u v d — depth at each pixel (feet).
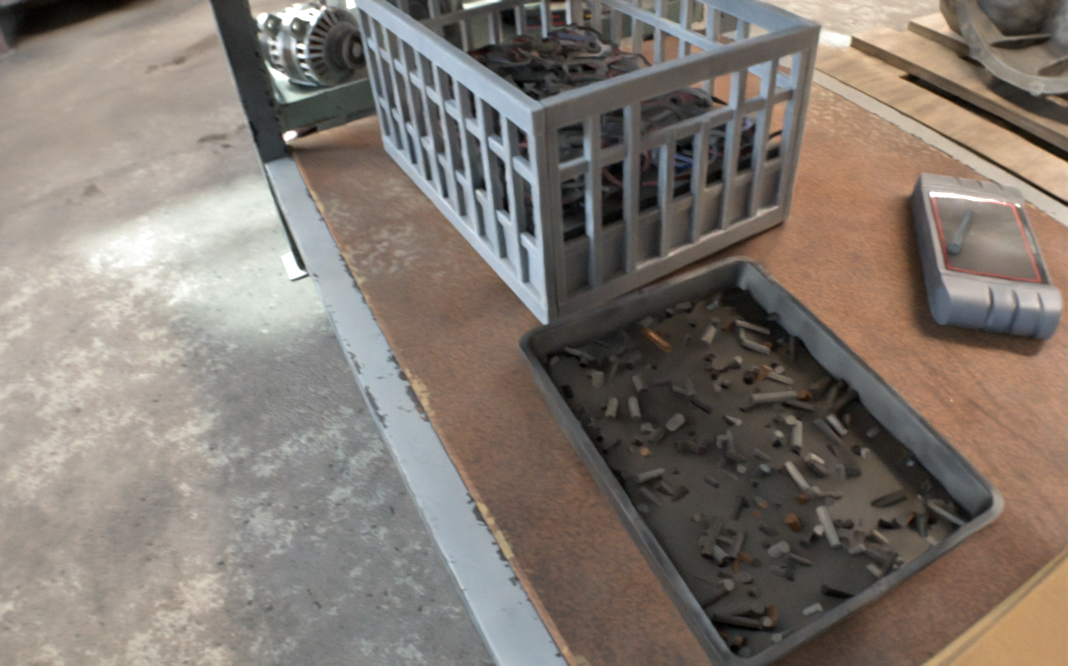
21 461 2.630
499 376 2.012
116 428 2.745
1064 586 1.332
